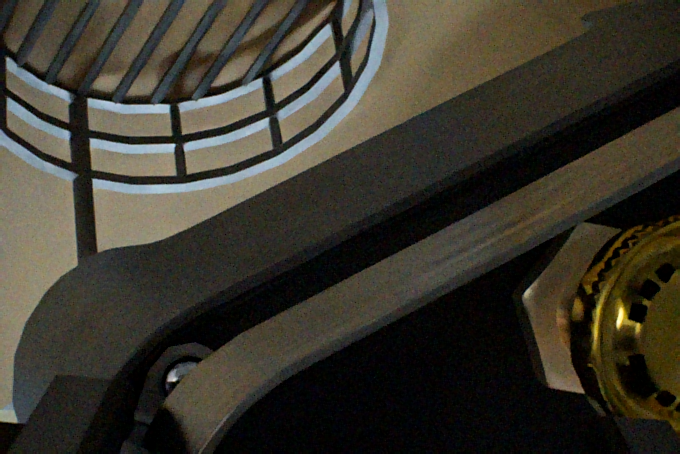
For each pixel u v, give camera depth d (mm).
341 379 161
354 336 126
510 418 167
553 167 167
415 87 362
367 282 138
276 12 338
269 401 159
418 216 163
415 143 185
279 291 159
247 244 169
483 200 165
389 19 345
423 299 127
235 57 346
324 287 160
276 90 356
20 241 380
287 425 160
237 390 126
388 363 163
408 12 344
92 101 347
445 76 361
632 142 146
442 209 164
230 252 169
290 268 154
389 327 163
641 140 145
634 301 147
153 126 358
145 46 338
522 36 355
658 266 148
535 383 168
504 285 166
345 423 162
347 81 328
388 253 162
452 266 131
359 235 157
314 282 160
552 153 167
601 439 137
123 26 332
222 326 157
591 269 150
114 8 330
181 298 157
